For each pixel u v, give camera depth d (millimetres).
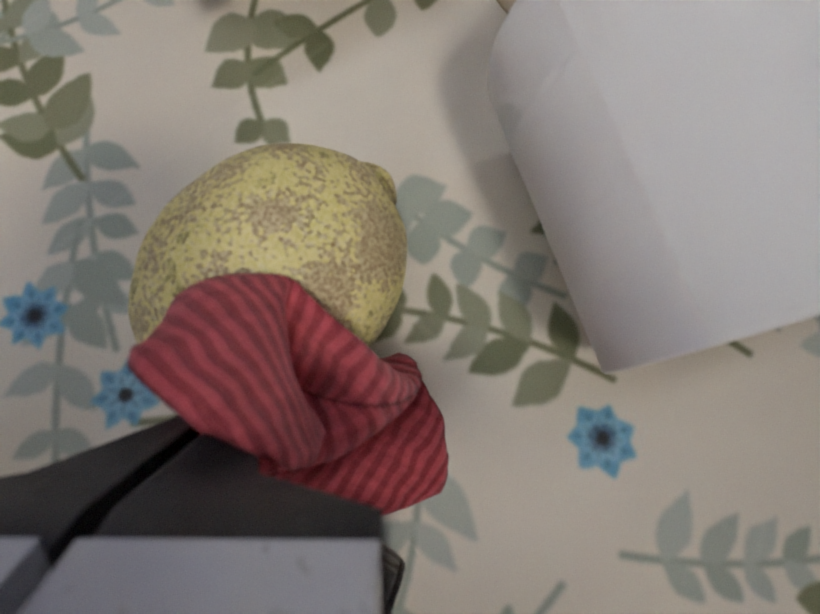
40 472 85
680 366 200
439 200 214
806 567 185
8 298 202
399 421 187
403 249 163
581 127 123
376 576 59
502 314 204
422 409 189
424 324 202
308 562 61
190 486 80
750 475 192
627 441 194
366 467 176
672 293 111
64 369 197
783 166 94
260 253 134
